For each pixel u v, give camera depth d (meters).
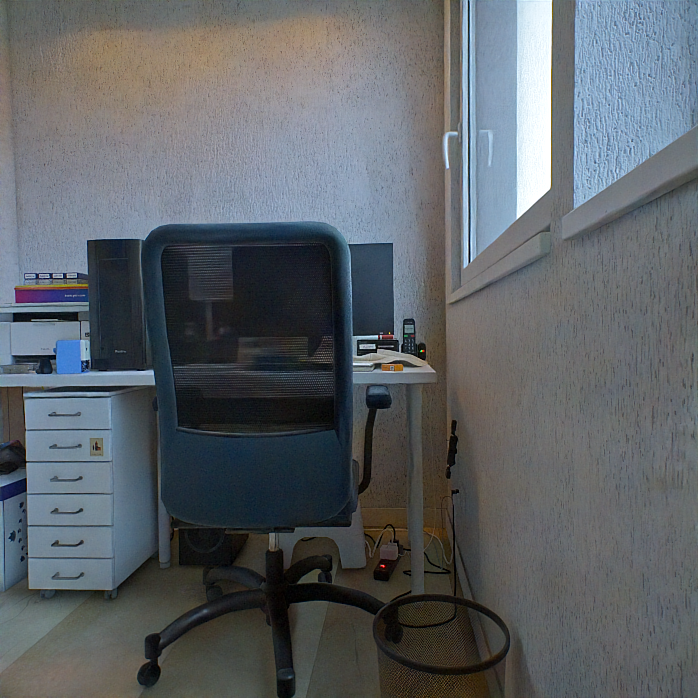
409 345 2.059
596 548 0.612
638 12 0.659
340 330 1.207
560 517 0.743
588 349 0.626
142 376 1.691
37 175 2.485
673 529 0.443
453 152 2.086
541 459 0.834
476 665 0.925
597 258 0.596
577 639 0.685
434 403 2.360
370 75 2.345
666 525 0.454
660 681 0.473
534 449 0.874
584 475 0.646
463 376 1.762
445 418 2.357
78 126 2.461
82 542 1.730
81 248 2.476
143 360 1.858
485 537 1.374
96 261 1.850
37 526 1.747
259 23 2.380
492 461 1.255
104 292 1.850
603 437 0.585
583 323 0.641
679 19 0.656
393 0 2.328
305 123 2.374
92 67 2.449
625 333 0.526
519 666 1.017
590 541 0.631
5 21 2.467
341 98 2.358
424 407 2.364
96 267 1.850
